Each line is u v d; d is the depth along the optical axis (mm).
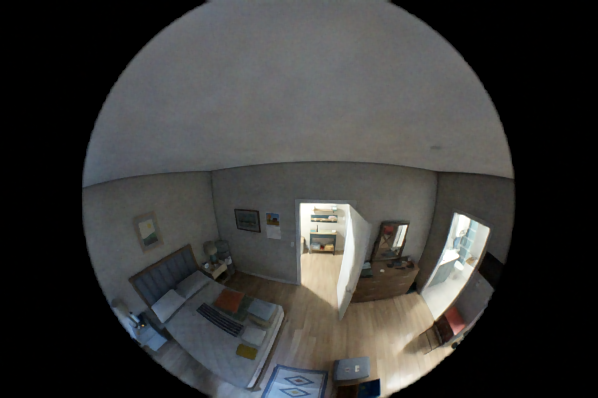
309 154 1348
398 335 726
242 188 2381
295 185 2143
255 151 1062
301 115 421
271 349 790
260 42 87
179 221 1675
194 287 1315
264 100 298
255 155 1266
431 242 1556
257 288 2371
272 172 2189
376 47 72
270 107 346
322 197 2083
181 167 1239
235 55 105
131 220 657
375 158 1341
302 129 580
